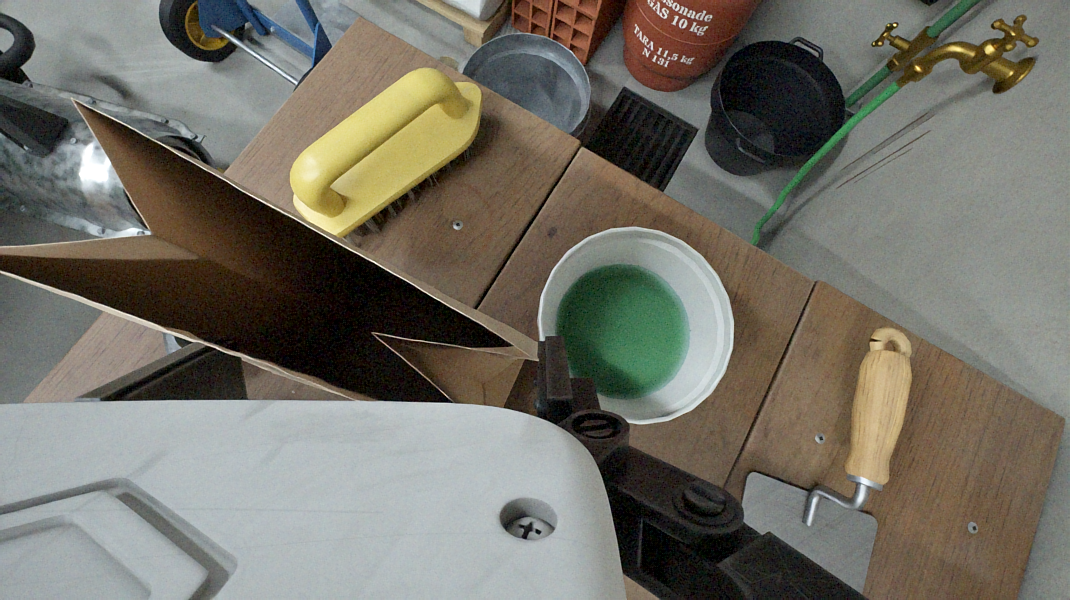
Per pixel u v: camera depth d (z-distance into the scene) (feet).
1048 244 1.630
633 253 1.113
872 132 3.457
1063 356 1.383
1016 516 1.163
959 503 1.159
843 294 1.259
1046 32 2.272
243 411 0.198
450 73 1.308
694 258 1.052
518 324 1.166
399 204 1.181
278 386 1.085
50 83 3.928
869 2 3.750
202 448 0.169
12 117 2.425
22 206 2.917
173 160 0.453
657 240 1.069
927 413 1.204
